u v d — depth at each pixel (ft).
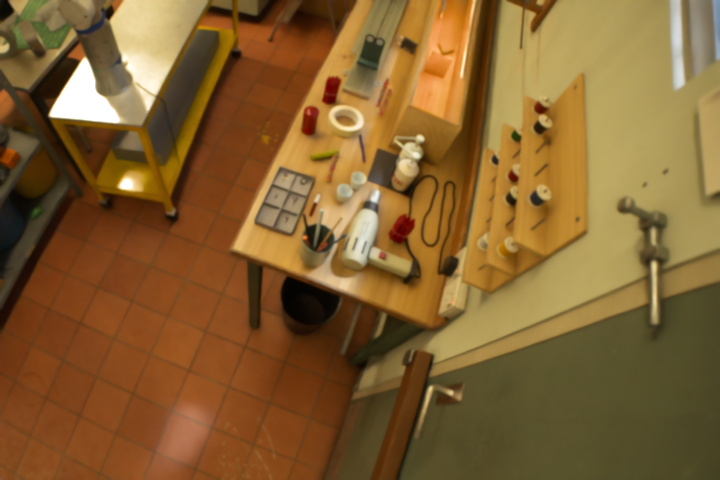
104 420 5.564
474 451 2.053
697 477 0.844
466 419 2.299
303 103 3.984
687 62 1.376
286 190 3.620
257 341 6.064
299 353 6.054
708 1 1.399
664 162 1.258
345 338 5.664
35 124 4.745
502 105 3.414
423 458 2.676
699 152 1.129
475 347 2.527
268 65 7.763
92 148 6.895
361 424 4.749
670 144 1.254
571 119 2.002
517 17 3.635
